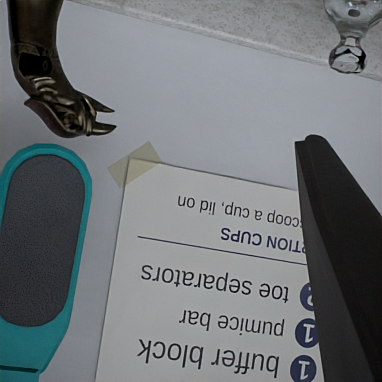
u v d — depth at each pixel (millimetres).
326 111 637
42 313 507
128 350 573
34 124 559
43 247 506
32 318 505
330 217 75
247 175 612
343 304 67
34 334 507
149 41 590
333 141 638
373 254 69
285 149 623
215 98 605
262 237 611
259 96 618
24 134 556
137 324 576
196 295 592
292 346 616
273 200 616
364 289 66
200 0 586
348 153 642
